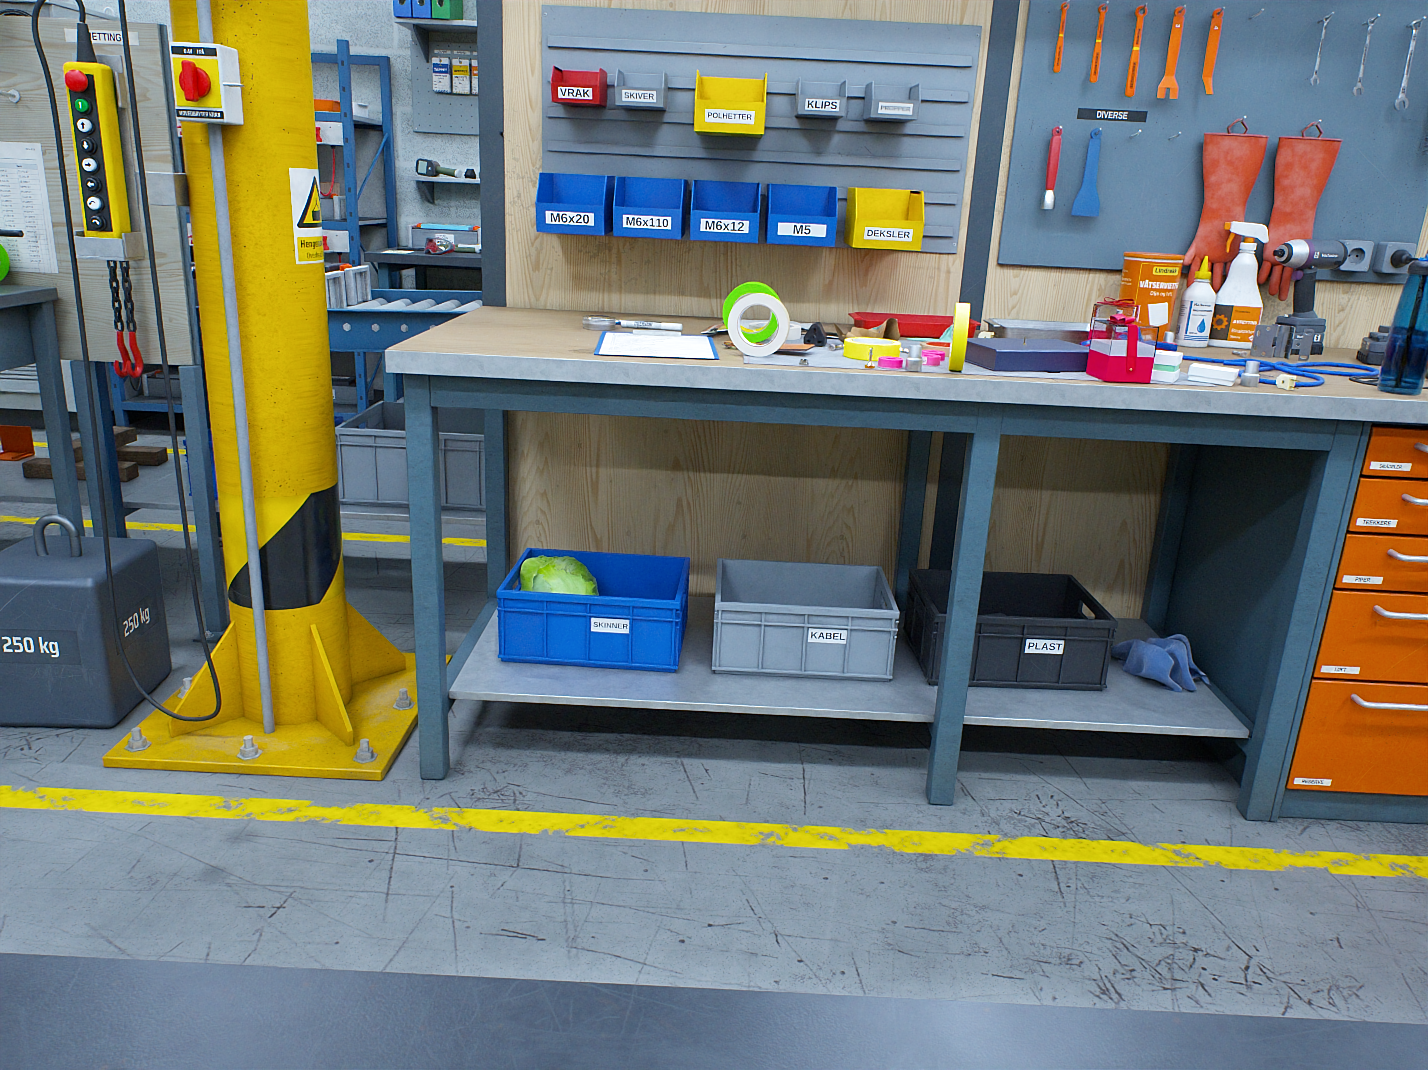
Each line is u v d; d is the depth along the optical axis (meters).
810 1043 0.303
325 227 4.587
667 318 2.539
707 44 2.415
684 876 1.938
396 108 5.016
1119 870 2.018
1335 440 1.957
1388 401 1.886
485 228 2.559
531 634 2.332
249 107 1.969
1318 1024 0.319
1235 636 2.388
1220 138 2.413
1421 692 2.108
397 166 5.095
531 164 2.514
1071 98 2.437
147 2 4.895
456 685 2.235
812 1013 0.314
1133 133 2.458
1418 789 2.174
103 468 2.729
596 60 2.437
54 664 2.282
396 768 2.246
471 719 2.465
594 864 1.960
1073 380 1.912
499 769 2.261
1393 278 2.546
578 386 1.952
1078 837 2.118
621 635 2.321
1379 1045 0.312
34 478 3.086
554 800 2.157
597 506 2.769
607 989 0.319
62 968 0.317
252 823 2.032
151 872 1.878
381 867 1.922
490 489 2.679
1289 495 2.191
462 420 3.293
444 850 1.979
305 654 2.318
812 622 2.307
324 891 1.850
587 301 2.609
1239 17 2.380
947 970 1.733
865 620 2.303
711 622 2.627
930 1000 0.321
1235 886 1.987
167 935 1.726
